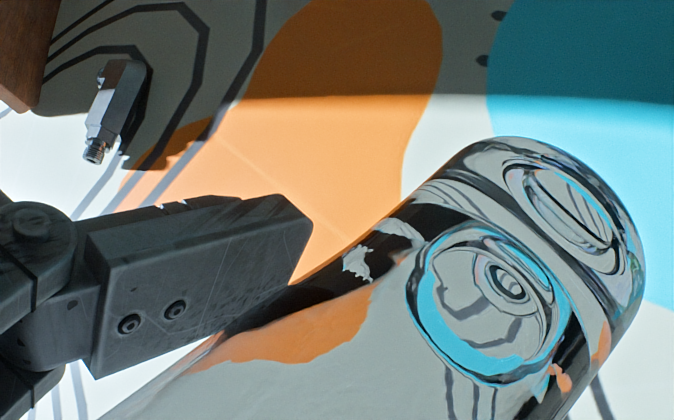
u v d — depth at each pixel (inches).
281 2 13.19
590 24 10.60
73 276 2.33
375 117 11.16
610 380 8.05
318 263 10.33
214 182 11.67
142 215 2.92
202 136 12.24
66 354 2.47
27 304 1.98
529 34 10.91
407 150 10.69
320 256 10.37
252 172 11.49
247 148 11.76
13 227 2.06
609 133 9.63
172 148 12.37
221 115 12.31
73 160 13.27
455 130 10.56
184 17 14.06
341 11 12.52
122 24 14.84
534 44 10.79
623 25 10.36
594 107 9.90
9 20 13.38
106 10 15.45
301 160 11.27
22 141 14.35
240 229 2.92
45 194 13.17
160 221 2.69
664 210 8.77
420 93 11.09
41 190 13.27
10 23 13.44
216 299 3.13
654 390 7.68
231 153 11.83
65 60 15.12
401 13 12.02
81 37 15.32
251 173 11.49
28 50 14.44
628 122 9.58
